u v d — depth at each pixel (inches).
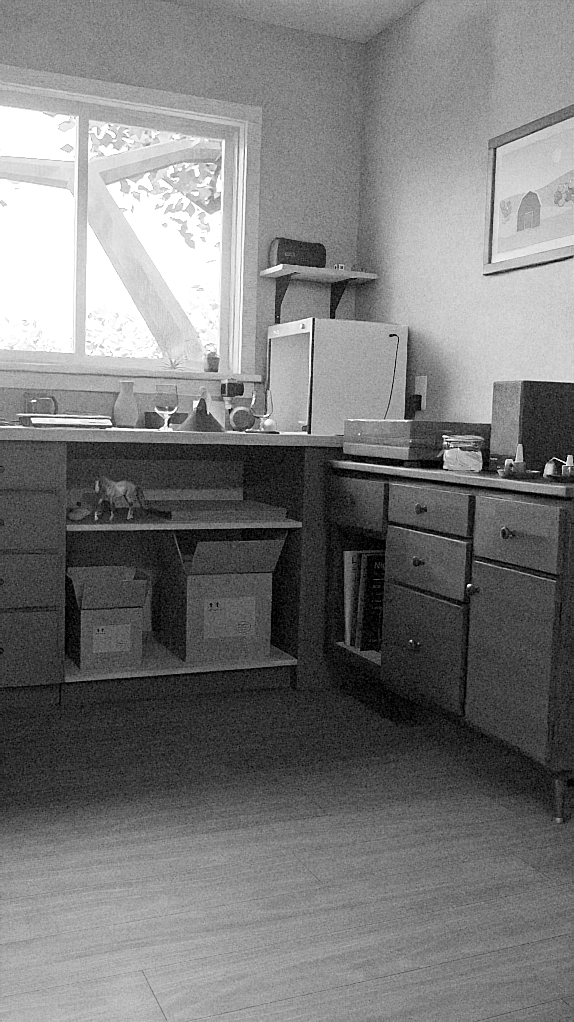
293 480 131.63
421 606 105.29
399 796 94.70
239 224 146.49
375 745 109.63
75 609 123.97
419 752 107.72
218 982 62.17
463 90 126.14
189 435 120.24
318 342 131.41
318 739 111.11
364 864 79.73
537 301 112.63
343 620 128.76
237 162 146.48
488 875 78.39
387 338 135.57
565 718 85.87
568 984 63.07
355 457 123.19
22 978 61.82
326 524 130.44
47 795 92.06
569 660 85.43
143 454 141.71
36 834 83.37
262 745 108.43
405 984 62.59
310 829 86.33
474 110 123.90
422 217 135.74
